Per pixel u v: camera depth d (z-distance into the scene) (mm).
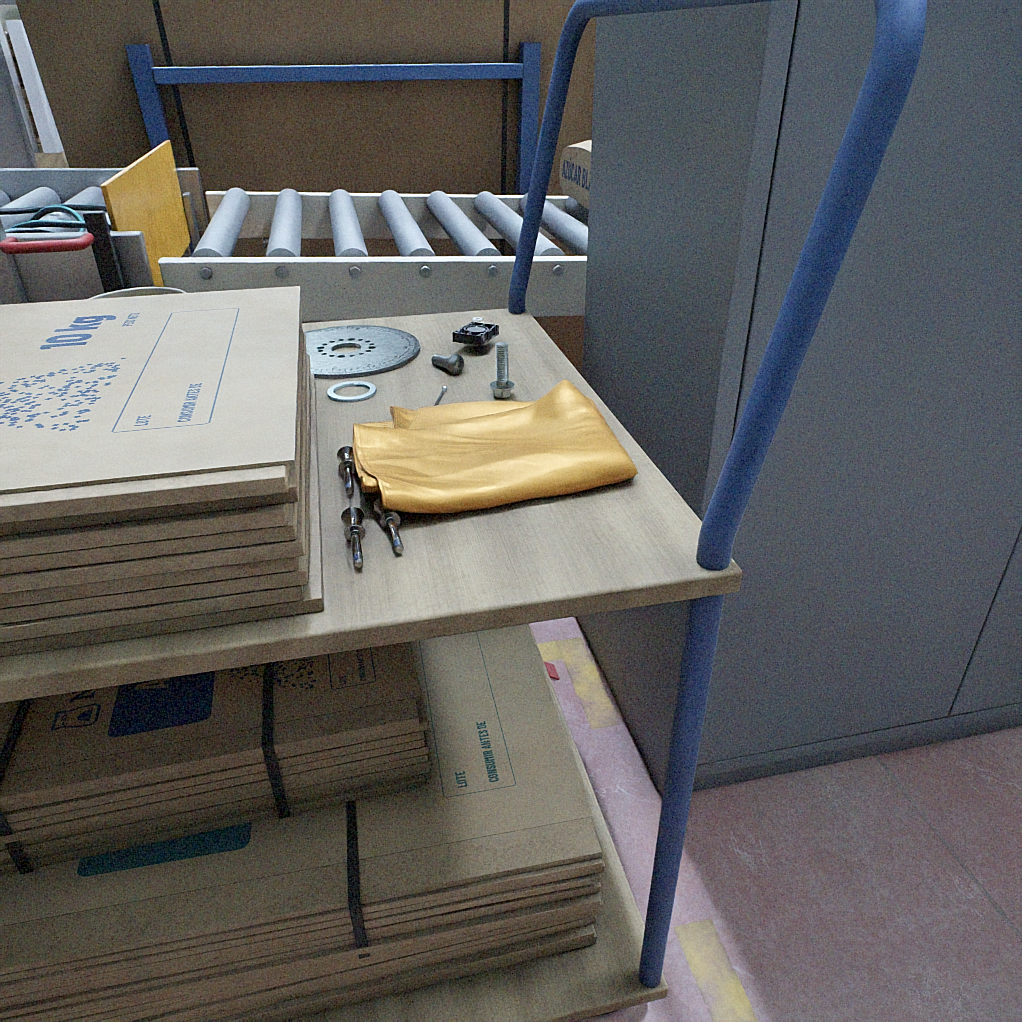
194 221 1602
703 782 1124
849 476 882
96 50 1547
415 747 735
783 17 624
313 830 722
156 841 711
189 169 1576
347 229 1274
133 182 1191
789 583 947
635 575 494
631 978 763
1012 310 817
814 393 814
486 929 720
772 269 732
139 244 1044
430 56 1683
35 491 395
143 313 646
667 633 1007
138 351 566
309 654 454
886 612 1014
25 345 578
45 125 3180
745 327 757
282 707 724
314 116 1707
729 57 688
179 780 681
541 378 784
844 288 760
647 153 885
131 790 672
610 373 1103
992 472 929
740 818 1091
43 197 1471
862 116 377
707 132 743
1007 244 775
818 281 411
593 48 1744
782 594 954
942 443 888
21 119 2135
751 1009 875
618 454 586
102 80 1581
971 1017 867
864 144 380
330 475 610
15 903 662
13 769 664
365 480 545
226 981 677
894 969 912
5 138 2030
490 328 872
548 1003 743
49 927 645
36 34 1511
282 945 673
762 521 887
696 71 749
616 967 772
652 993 752
